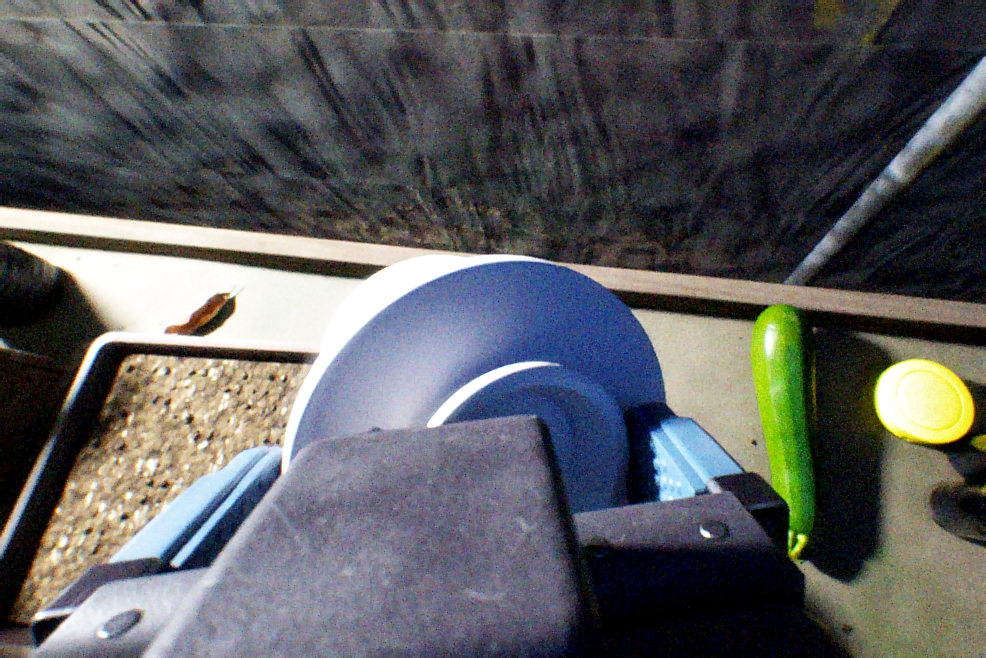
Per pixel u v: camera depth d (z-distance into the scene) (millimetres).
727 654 51
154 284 528
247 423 409
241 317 506
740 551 66
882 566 372
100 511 392
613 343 142
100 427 420
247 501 99
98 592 65
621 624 58
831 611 364
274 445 399
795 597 62
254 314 507
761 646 51
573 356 137
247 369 429
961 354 427
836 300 419
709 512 75
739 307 437
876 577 370
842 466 401
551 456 54
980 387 414
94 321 520
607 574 63
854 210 457
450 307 120
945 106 334
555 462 53
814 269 562
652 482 116
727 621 55
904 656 348
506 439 57
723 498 78
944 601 361
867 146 1440
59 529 389
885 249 1285
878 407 402
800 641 52
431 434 59
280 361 448
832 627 360
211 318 502
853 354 434
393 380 116
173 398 425
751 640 52
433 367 120
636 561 65
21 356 437
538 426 60
